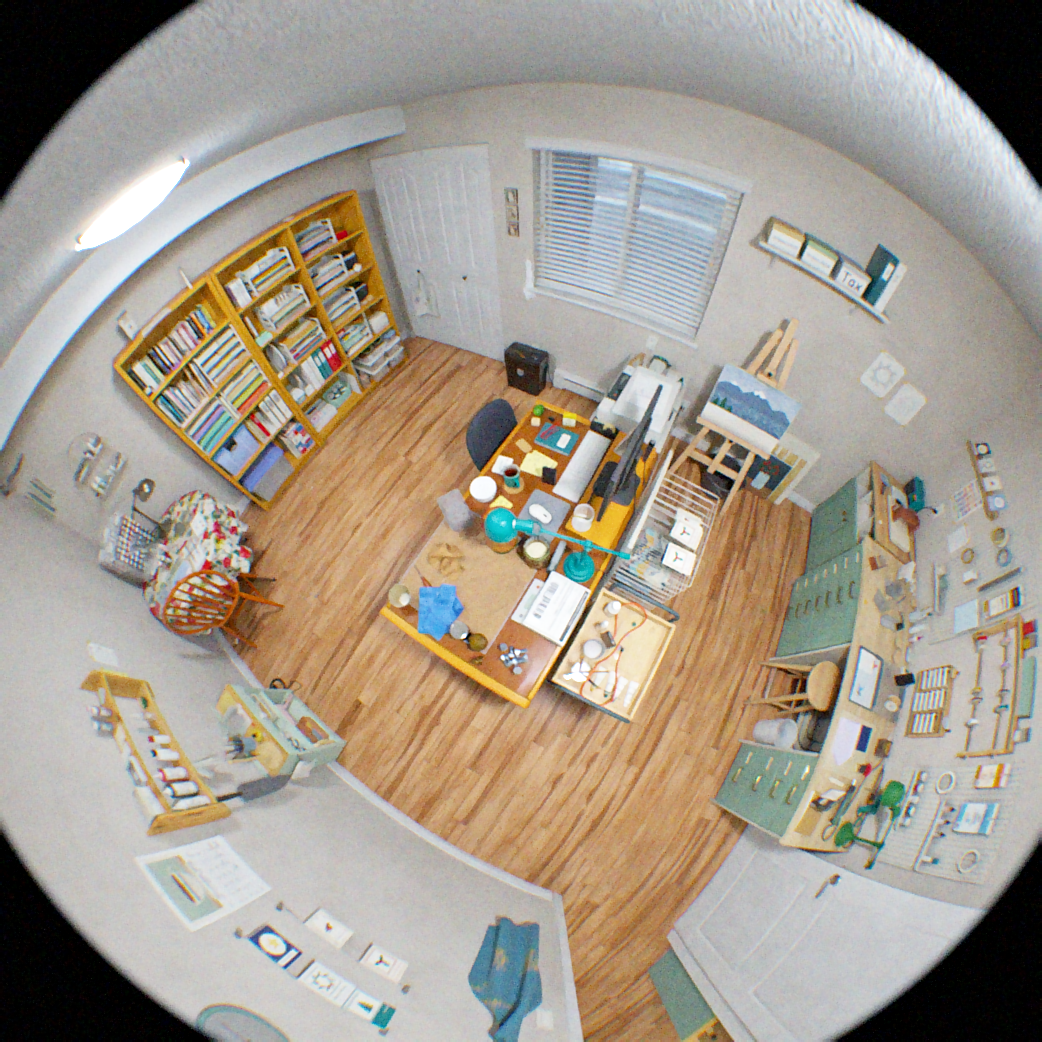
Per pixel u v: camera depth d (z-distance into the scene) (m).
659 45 0.199
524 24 0.172
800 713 1.598
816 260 0.914
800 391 1.712
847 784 0.818
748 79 0.227
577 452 1.748
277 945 0.253
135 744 0.554
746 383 1.615
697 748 1.697
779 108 0.338
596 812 1.562
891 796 0.503
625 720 1.053
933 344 0.814
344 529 2.416
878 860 0.413
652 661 1.288
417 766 1.708
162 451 1.579
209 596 1.514
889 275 0.688
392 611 1.430
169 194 0.515
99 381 0.905
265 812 0.858
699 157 0.946
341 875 0.782
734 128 0.706
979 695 0.419
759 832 1.237
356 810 1.335
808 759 1.008
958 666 0.654
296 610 2.139
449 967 0.494
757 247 1.198
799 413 1.835
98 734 0.404
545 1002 0.375
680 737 1.742
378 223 2.197
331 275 1.999
